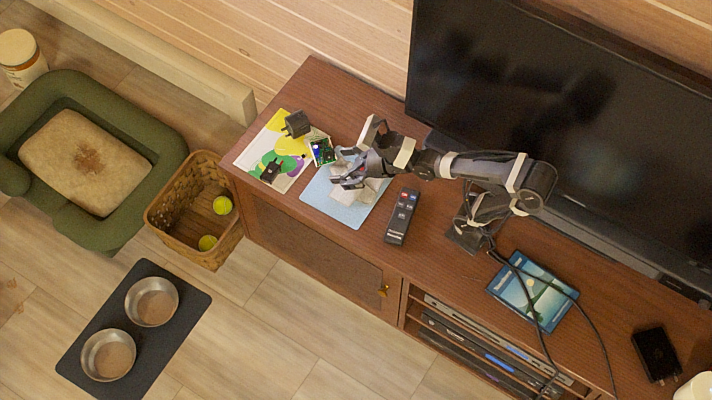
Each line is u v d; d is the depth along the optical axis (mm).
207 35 2771
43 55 3078
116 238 2733
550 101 1783
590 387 2002
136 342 2676
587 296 2083
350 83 2385
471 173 1860
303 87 2381
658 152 1713
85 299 2750
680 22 1586
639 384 1981
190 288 2758
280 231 2444
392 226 2158
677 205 1817
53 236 2856
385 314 2508
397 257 2139
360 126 2319
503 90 1847
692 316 2055
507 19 1655
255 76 2801
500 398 2581
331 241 2263
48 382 2627
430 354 2648
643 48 1694
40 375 2637
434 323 2352
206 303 2734
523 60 1726
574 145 1858
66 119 2977
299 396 2594
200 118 3062
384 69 2310
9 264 2811
